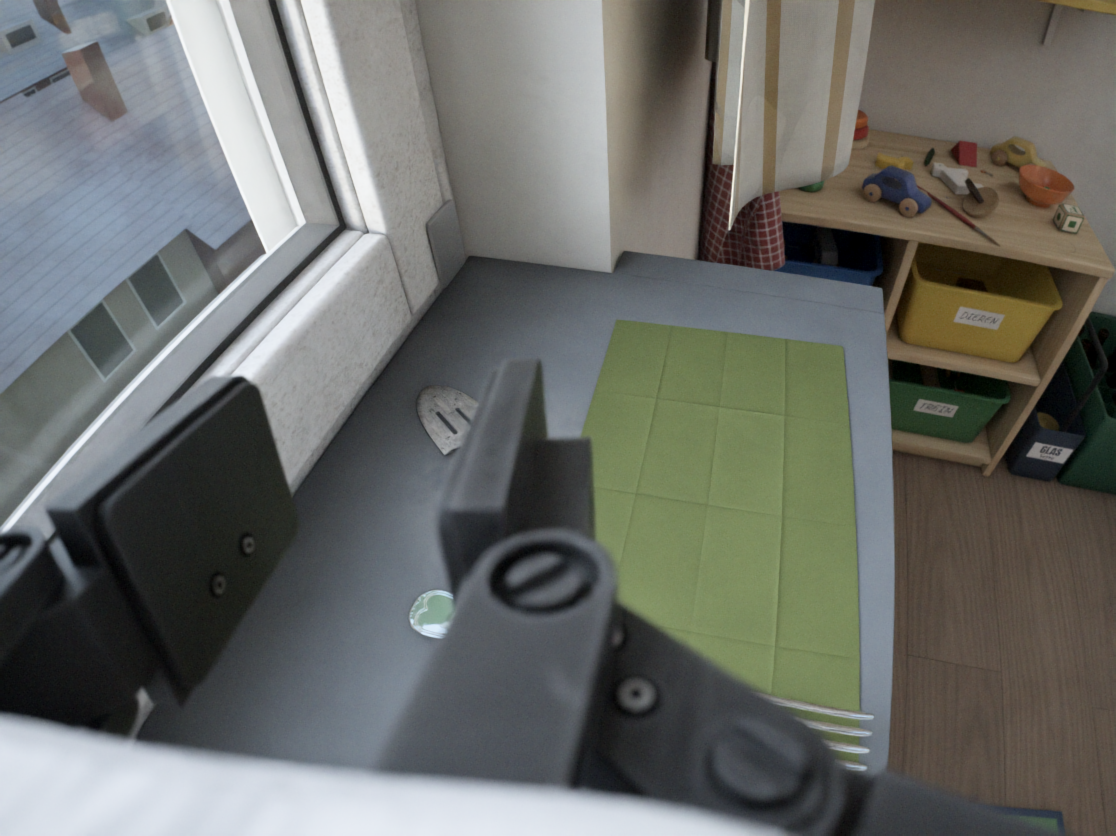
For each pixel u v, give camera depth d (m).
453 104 0.402
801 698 0.243
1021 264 1.203
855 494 0.312
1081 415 1.234
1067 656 1.022
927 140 1.244
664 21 0.489
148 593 0.066
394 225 0.354
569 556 0.055
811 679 0.248
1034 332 1.072
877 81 1.213
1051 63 1.046
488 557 0.053
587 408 0.367
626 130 0.432
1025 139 1.175
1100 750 0.893
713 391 0.369
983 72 1.116
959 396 1.234
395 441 0.360
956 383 1.459
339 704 0.255
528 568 0.052
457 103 0.401
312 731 0.246
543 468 0.076
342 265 0.330
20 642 0.053
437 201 0.395
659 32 0.478
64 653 0.057
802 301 0.424
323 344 0.313
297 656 0.271
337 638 0.276
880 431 0.339
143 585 0.065
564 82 0.369
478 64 0.376
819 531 0.298
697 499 0.317
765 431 0.345
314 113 0.306
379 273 0.349
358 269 0.330
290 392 0.295
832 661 0.252
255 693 0.258
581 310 0.432
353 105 0.297
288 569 0.303
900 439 1.358
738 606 0.275
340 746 0.242
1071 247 0.941
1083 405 1.132
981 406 1.233
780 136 0.397
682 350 0.396
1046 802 0.854
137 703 0.068
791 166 0.414
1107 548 1.166
